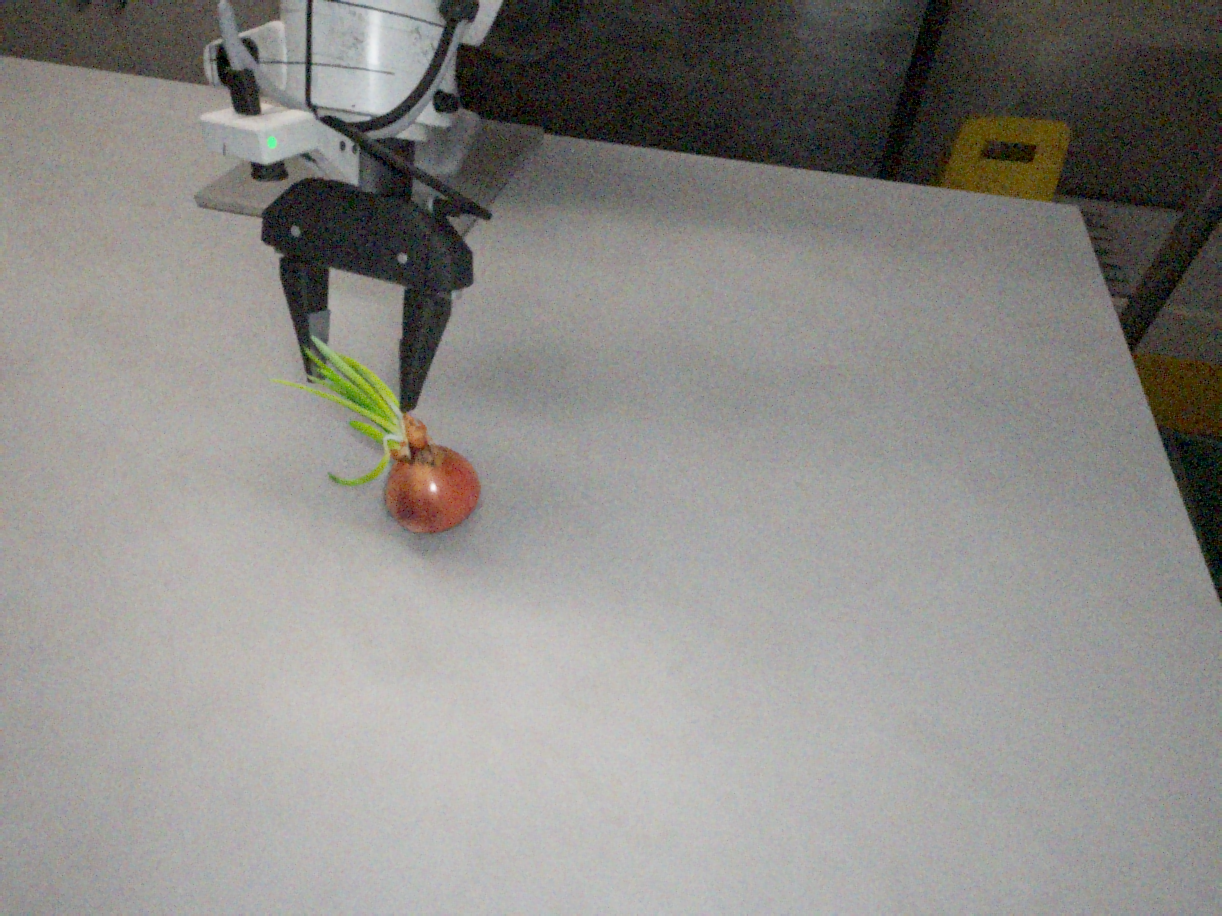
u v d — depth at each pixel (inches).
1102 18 66.39
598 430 22.90
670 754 15.92
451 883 14.11
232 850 14.43
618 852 14.55
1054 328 27.25
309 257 17.88
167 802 15.02
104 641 17.49
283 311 26.86
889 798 15.40
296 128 13.72
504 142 36.22
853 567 19.49
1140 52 67.23
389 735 16.07
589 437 22.68
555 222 31.89
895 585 19.12
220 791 15.19
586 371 24.90
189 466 21.44
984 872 14.48
